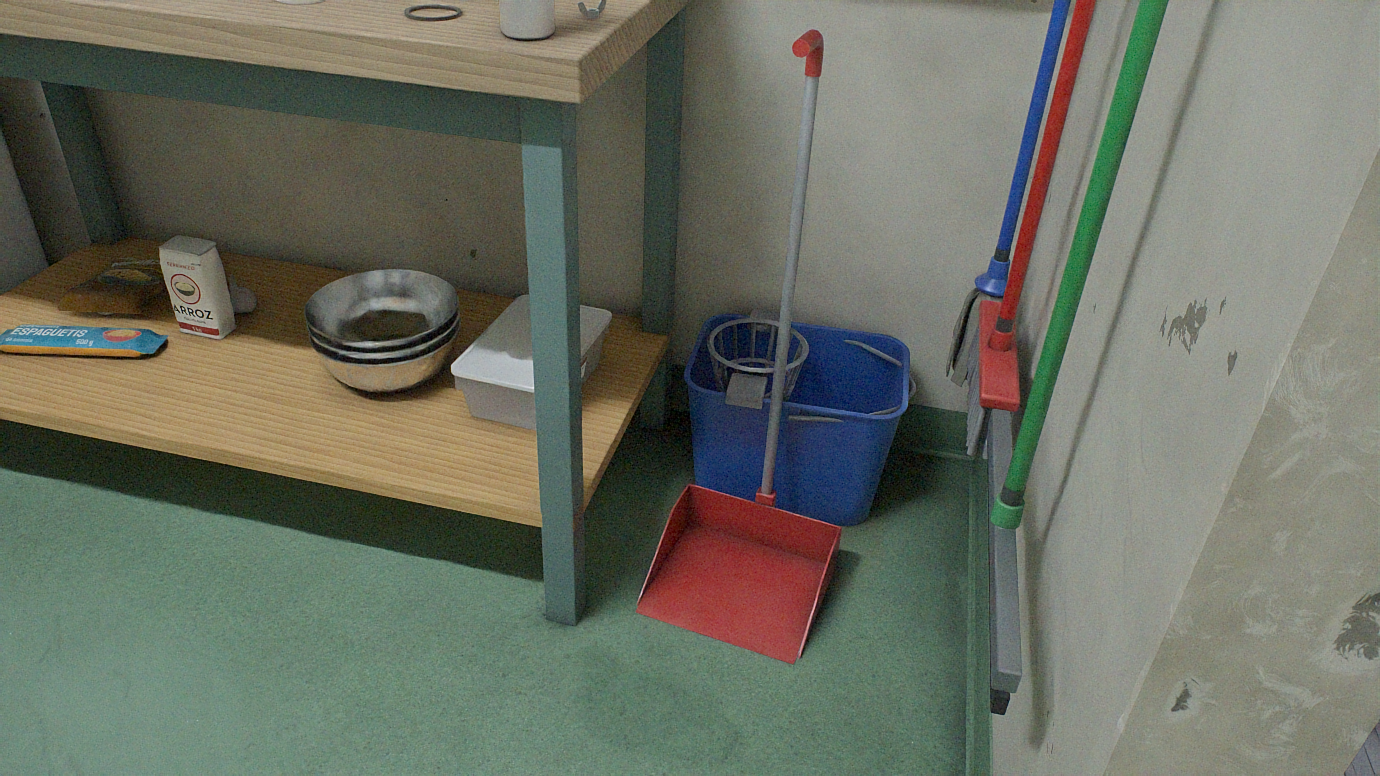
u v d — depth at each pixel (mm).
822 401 1896
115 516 1713
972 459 1941
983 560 1616
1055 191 1541
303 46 1093
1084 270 942
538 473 1398
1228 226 715
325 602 1570
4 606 1537
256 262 2030
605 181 1819
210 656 1473
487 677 1462
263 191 2011
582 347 1624
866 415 1601
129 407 1604
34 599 1551
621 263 1903
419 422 1603
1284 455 606
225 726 1375
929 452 1955
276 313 1866
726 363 1668
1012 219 1565
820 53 1260
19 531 1673
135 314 1843
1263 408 594
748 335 1862
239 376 1690
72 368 1689
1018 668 949
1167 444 770
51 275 1951
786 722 1418
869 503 1748
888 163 1678
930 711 1445
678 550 1692
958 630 1576
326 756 1342
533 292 1236
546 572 1500
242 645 1493
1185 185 841
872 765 1366
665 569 1651
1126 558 828
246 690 1426
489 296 1953
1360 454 594
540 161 1138
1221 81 790
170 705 1399
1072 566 1012
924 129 1633
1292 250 594
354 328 1716
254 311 1869
